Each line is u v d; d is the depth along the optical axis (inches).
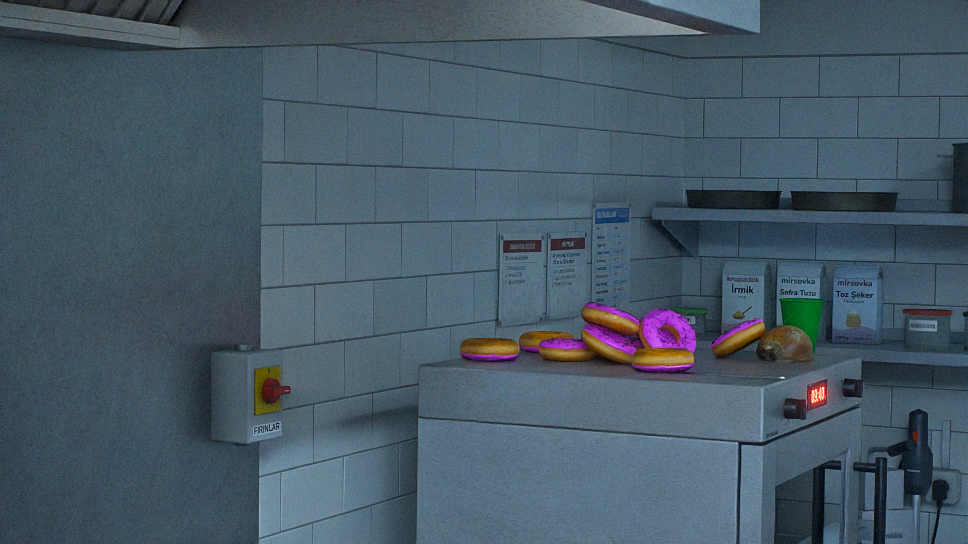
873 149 176.51
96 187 100.22
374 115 127.79
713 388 111.78
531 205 152.07
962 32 172.41
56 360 97.62
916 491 169.26
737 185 182.76
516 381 117.73
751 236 182.25
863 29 176.63
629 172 171.70
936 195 173.93
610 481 115.03
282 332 117.88
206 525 110.80
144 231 104.28
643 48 174.12
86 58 99.06
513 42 147.89
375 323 128.86
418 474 121.17
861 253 177.35
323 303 122.38
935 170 173.89
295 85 118.35
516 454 117.90
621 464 114.66
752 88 181.73
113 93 101.30
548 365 121.50
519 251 149.73
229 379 110.13
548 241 154.96
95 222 100.24
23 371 95.23
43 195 96.23
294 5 96.40
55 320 97.44
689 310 174.77
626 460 114.50
